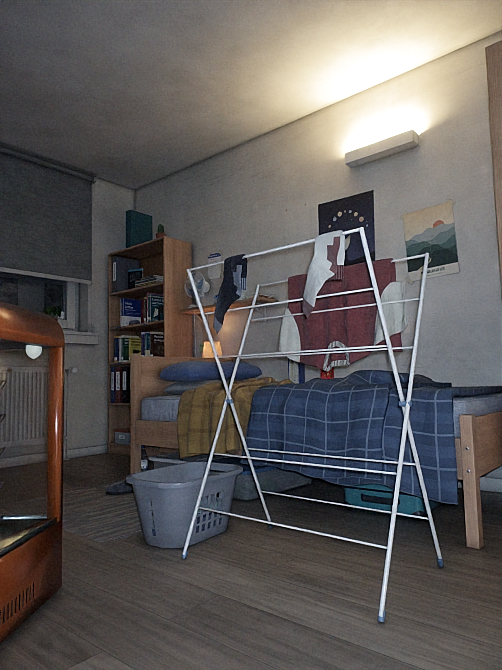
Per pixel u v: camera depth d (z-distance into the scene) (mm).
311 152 3534
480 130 2786
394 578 1526
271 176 3764
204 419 2679
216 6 2522
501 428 2122
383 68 3058
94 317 4461
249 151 3926
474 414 1837
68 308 4417
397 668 1054
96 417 4400
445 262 2871
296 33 2731
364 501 2234
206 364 3095
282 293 3636
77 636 1218
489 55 2177
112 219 4684
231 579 1546
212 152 4128
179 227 4430
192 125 3686
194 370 3017
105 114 3509
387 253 3112
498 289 2680
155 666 1081
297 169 3607
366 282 1807
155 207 4672
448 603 1350
